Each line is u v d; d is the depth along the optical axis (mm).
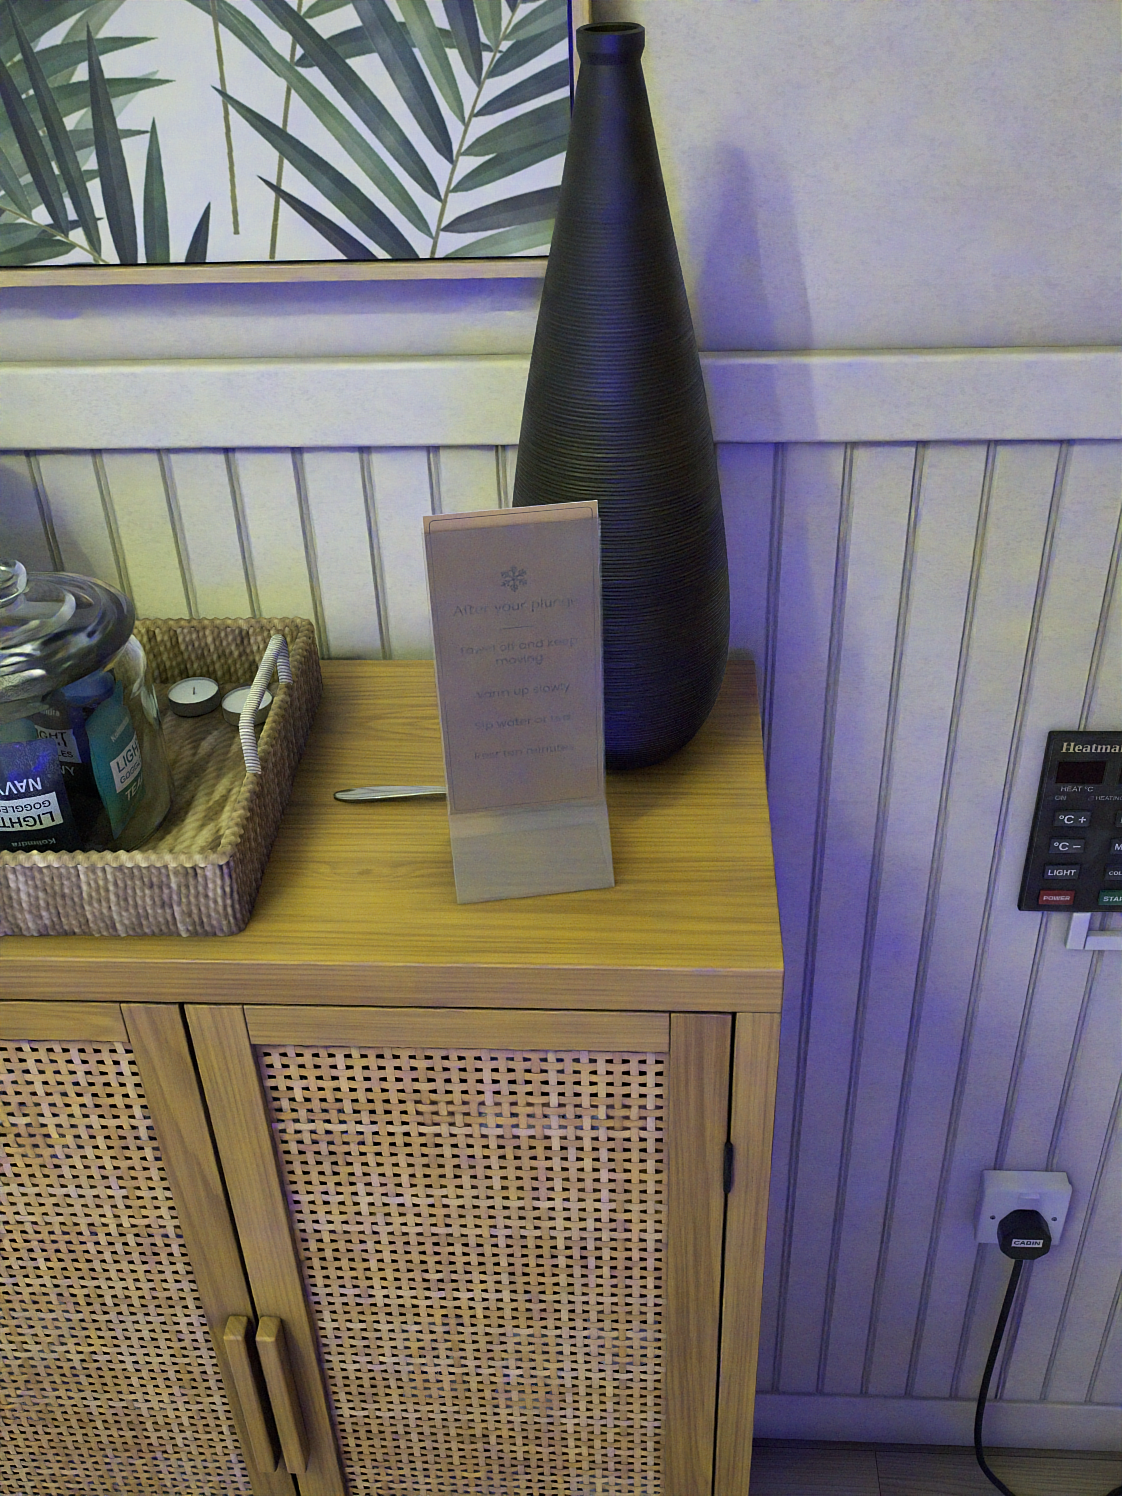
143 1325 1146
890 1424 1786
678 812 1022
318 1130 1009
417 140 973
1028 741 1239
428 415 1098
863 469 1113
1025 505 1121
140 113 974
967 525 1133
